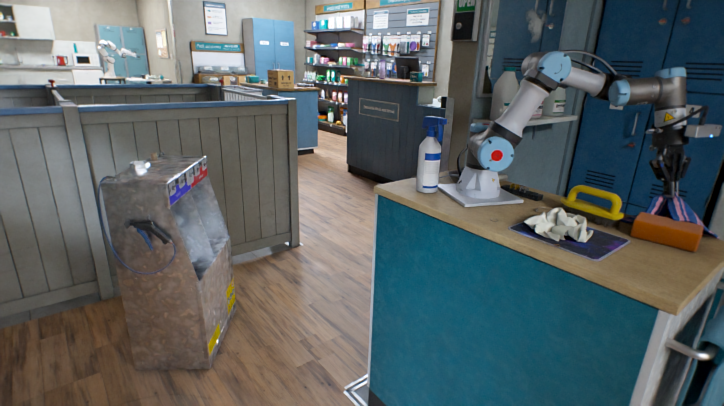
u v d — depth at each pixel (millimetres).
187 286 1629
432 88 3921
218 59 7347
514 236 970
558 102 1751
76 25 9060
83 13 9078
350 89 4584
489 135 1063
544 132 1973
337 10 7239
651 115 1903
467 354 1125
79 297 2240
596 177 2142
